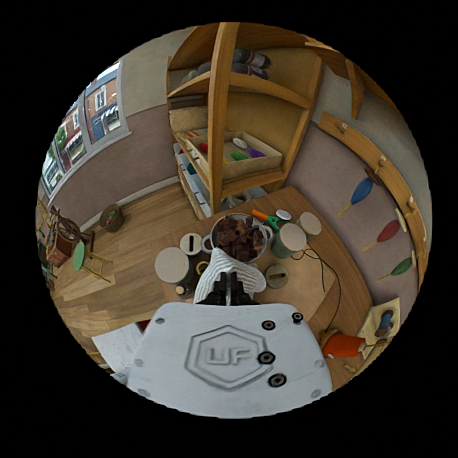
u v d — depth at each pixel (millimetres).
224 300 109
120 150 824
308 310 263
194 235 352
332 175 387
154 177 1395
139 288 840
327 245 404
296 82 236
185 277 231
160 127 946
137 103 551
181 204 1451
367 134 162
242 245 310
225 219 350
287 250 290
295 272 335
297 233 306
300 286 309
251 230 313
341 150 299
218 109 202
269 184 732
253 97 469
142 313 706
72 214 654
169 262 237
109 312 558
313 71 127
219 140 275
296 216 468
